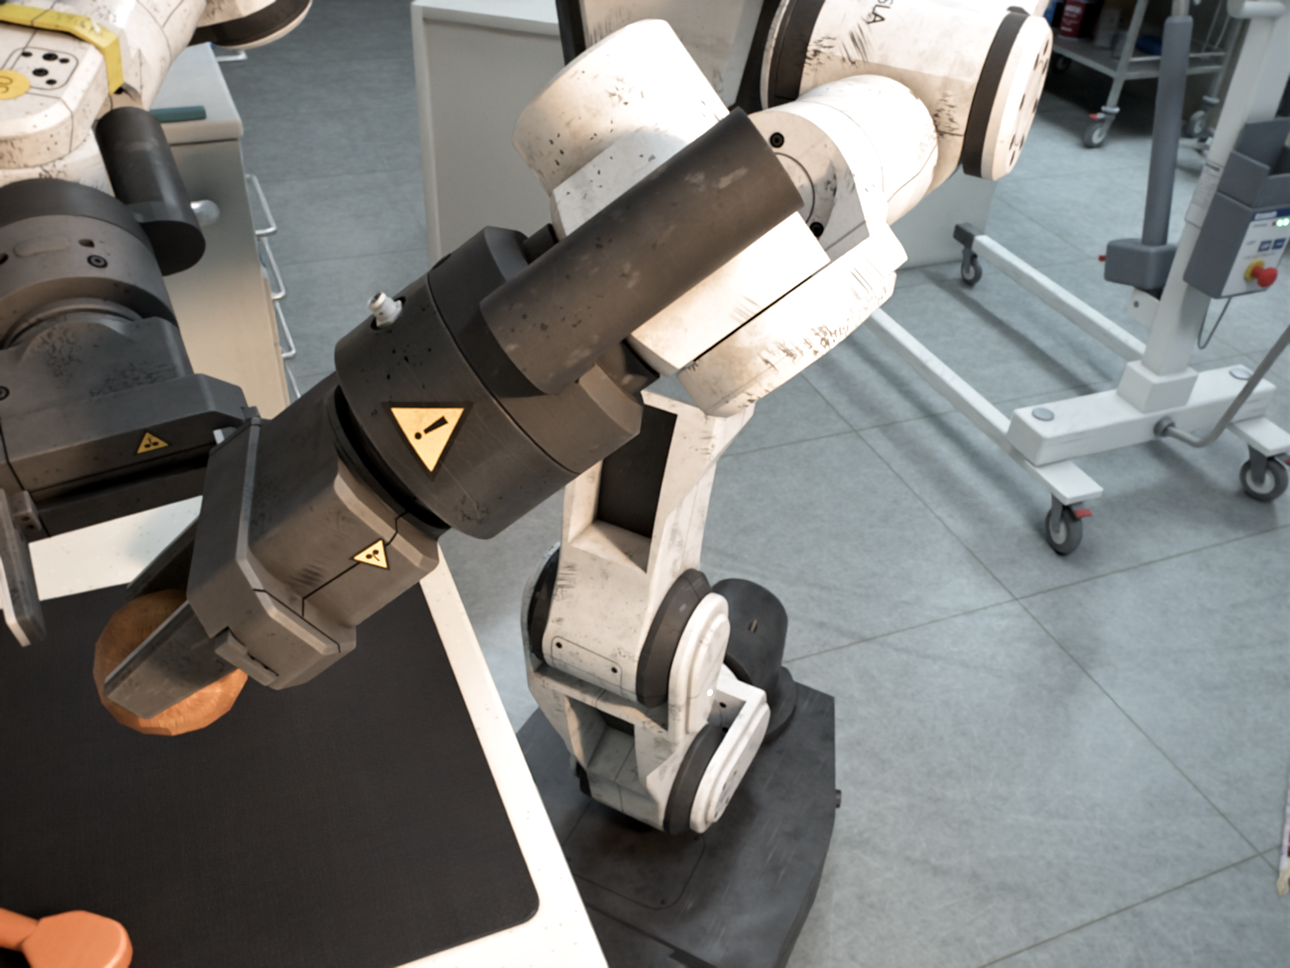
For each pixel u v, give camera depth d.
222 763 0.602
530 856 0.570
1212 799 1.767
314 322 2.796
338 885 0.548
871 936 1.541
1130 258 2.232
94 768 0.594
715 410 0.370
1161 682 1.967
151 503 0.494
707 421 0.945
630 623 1.040
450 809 0.587
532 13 2.367
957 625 2.052
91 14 0.605
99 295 0.491
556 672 1.171
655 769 1.177
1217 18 4.305
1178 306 2.145
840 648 1.985
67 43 0.548
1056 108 4.549
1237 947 1.562
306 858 0.559
